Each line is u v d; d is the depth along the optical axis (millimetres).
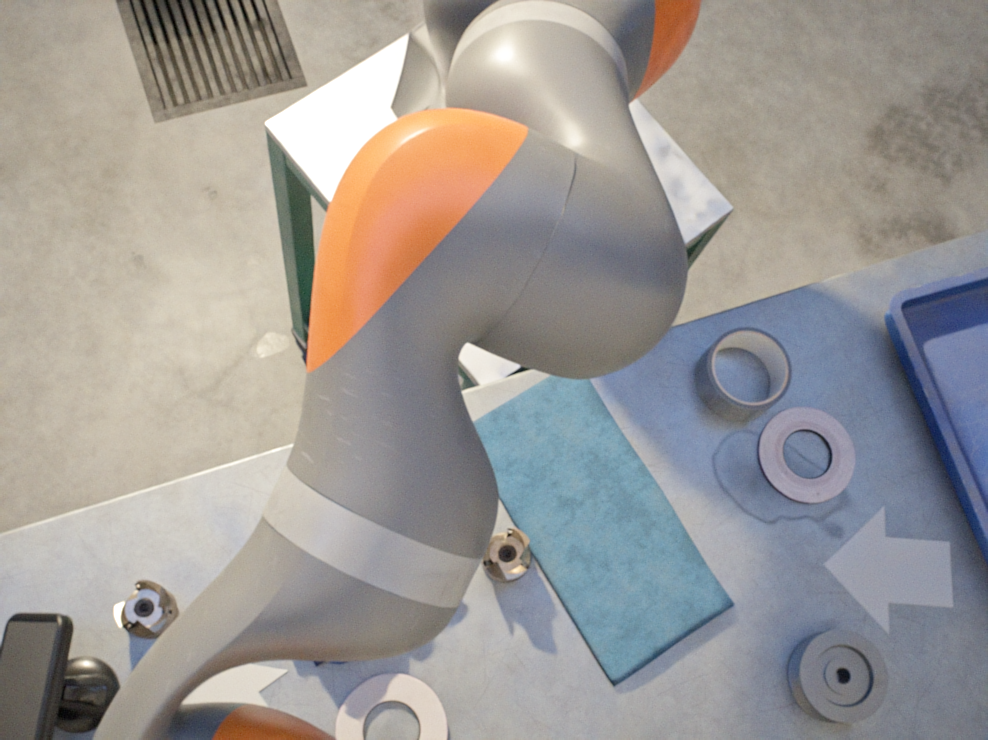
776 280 2314
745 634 1193
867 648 1169
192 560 1145
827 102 2445
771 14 2490
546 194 674
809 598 1212
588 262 678
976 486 1265
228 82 2289
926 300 1313
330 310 683
